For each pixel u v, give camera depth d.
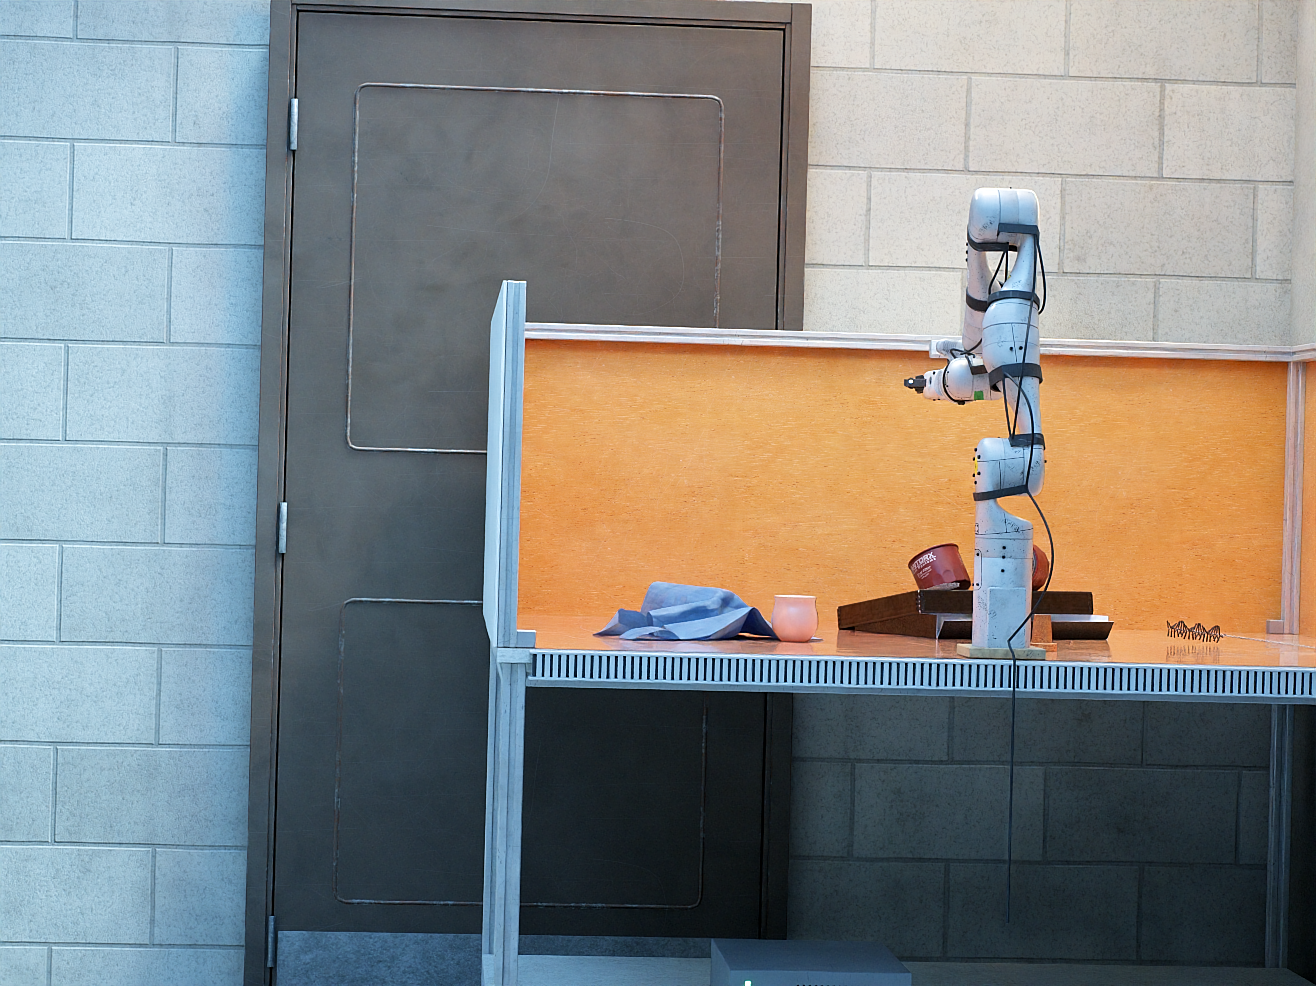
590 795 6.283
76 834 6.254
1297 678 4.911
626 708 6.288
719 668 4.850
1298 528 6.192
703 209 6.299
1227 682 4.903
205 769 6.274
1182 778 6.426
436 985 6.259
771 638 5.408
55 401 6.250
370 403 6.248
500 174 6.268
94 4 6.255
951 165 6.388
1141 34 6.418
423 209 6.256
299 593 6.238
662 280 6.293
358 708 6.247
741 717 6.306
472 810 6.265
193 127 6.271
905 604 5.646
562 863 6.279
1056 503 6.190
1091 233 6.410
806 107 6.307
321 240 6.241
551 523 6.123
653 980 5.801
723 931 6.304
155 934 6.267
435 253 6.258
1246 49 6.435
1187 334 6.426
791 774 6.364
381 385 6.250
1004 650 4.922
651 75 6.291
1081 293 6.409
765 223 6.309
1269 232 6.439
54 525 6.250
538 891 6.275
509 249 6.269
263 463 6.224
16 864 6.245
